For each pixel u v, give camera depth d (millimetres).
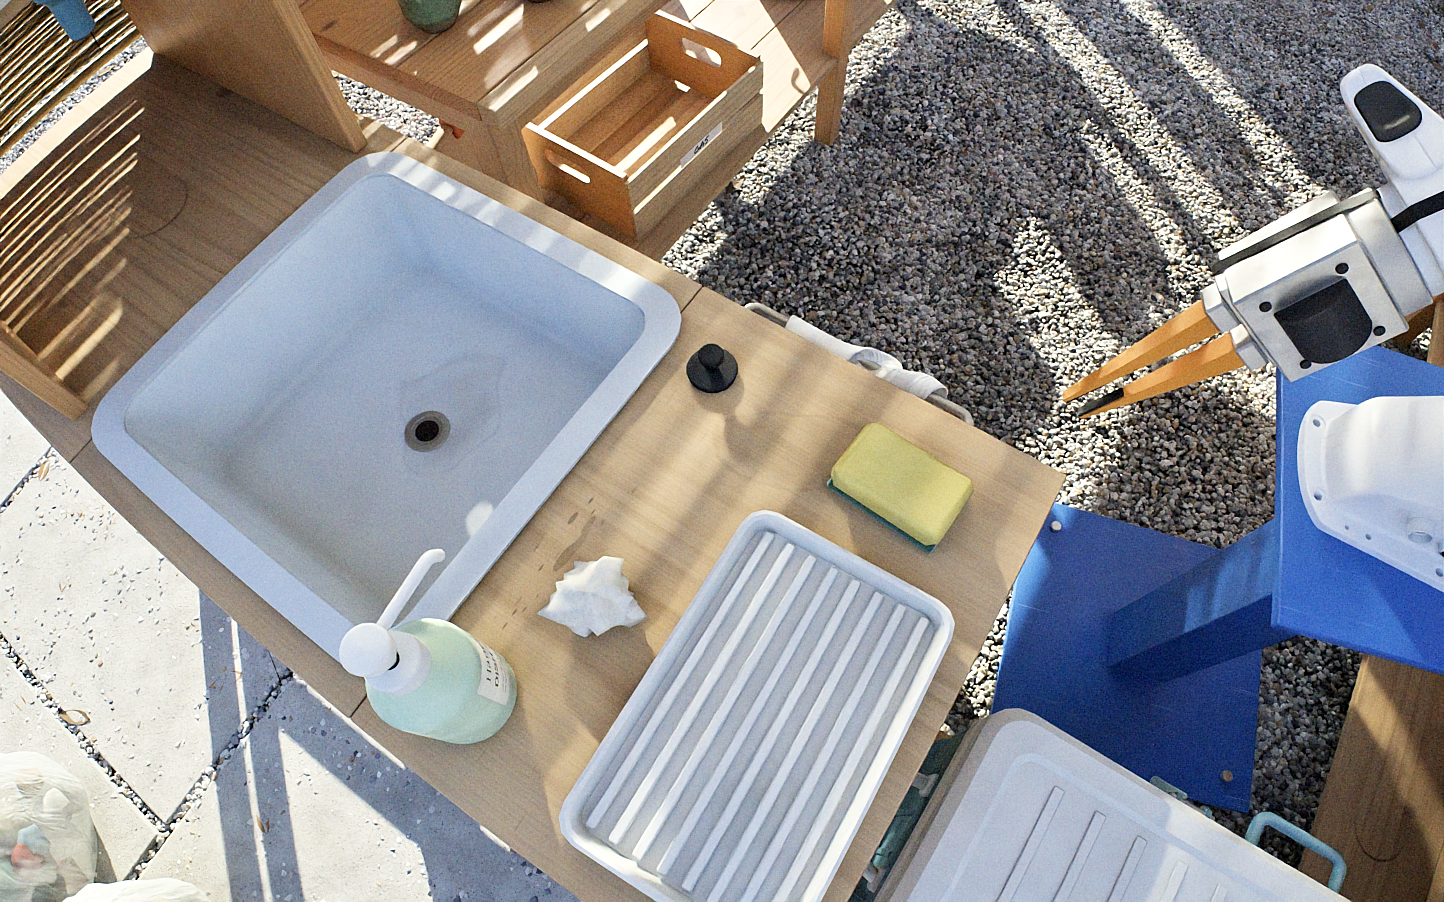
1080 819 606
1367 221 342
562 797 508
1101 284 1608
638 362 649
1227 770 1160
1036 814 608
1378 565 631
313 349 785
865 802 492
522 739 524
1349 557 634
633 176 1209
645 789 500
